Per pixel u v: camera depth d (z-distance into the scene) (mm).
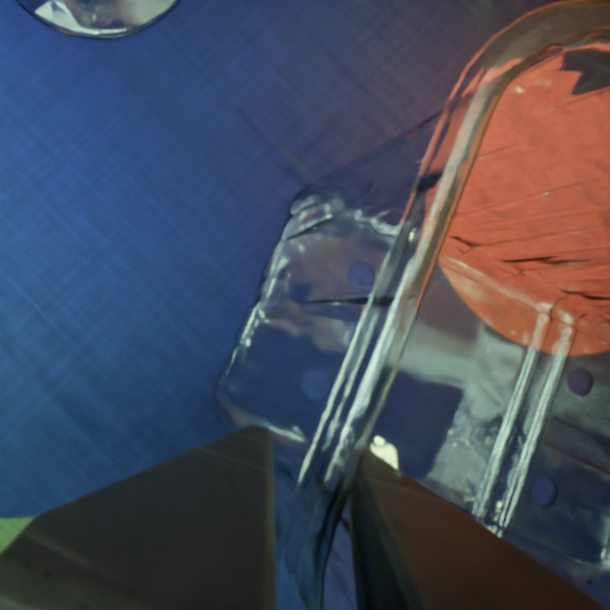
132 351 171
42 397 167
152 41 182
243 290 176
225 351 174
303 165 183
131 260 174
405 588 53
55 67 178
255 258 178
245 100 183
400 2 193
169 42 182
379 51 190
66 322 170
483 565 58
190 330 173
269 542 58
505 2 197
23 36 178
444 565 57
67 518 57
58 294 170
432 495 75
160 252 175
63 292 170
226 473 74
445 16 194
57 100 177
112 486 66
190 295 174
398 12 192
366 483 77
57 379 168
